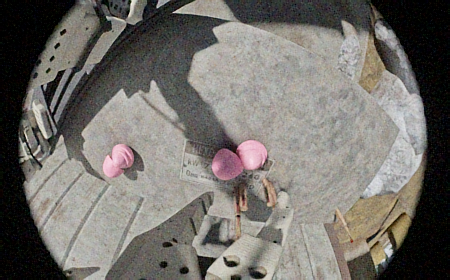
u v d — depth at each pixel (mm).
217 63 149
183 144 200
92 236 383
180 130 190
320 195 246
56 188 435
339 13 509
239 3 593
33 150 105
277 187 234
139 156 214
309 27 622
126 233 486
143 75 155
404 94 456
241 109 174
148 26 119
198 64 150
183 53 143
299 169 215
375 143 184
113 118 183
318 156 202
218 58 146
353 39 585
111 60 138
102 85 157
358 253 1905
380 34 419
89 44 51
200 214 96
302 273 473
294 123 179
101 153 216
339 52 667
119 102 171
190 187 239
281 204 86
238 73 154
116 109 176
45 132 126
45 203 321
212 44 138
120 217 531
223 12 629
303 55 137
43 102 115
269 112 174
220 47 140
